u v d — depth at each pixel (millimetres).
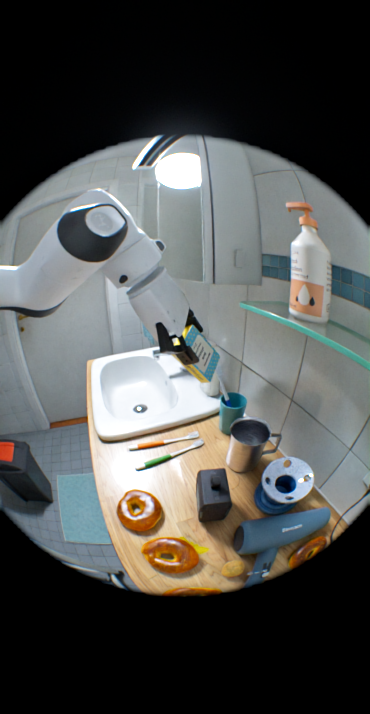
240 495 369
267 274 411
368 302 193
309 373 363
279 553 199
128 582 441
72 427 1696
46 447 1415
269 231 352
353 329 241
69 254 151
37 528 625
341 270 227
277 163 184
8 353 1196
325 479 312
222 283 402
